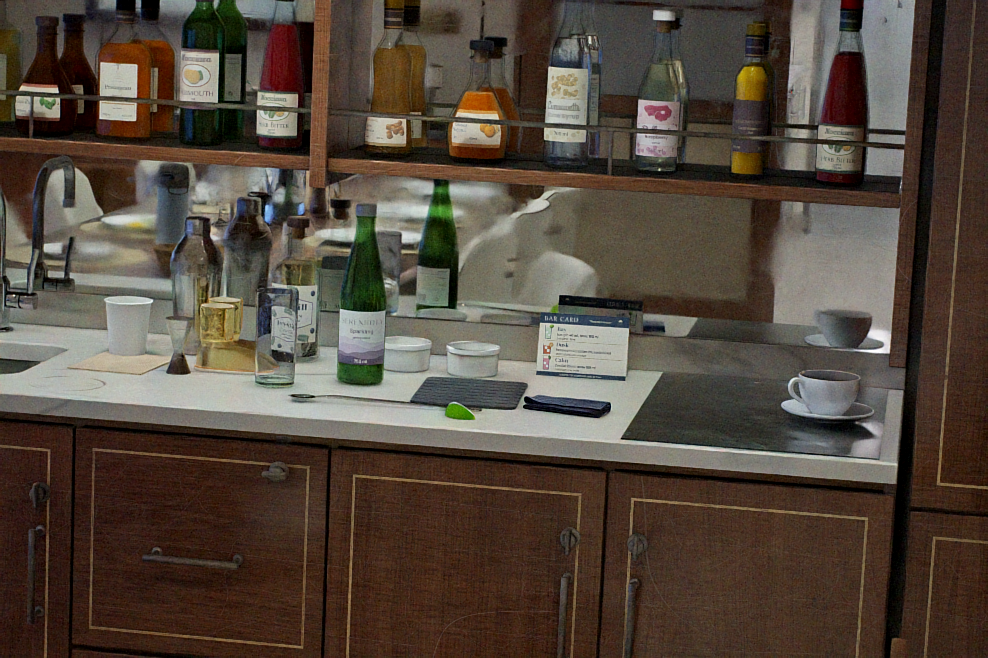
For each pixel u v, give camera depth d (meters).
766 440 3.765
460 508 3.798
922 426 3.662
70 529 3.910
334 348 4.383
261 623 3.880
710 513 3.735
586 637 3.795
